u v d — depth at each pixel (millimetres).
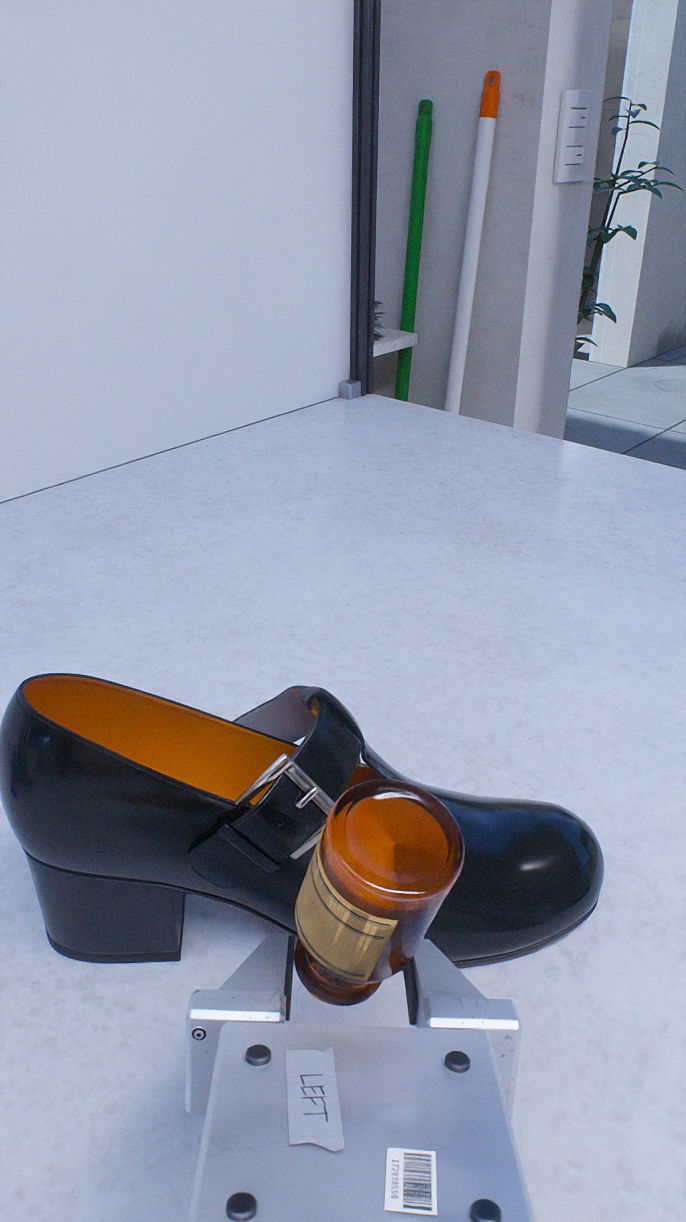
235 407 978
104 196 787
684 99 4376
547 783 484
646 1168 309
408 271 1539
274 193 925
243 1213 181
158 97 795
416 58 1439
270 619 632
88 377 832
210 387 944
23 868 427
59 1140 315
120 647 598
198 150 842
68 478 850
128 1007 362
